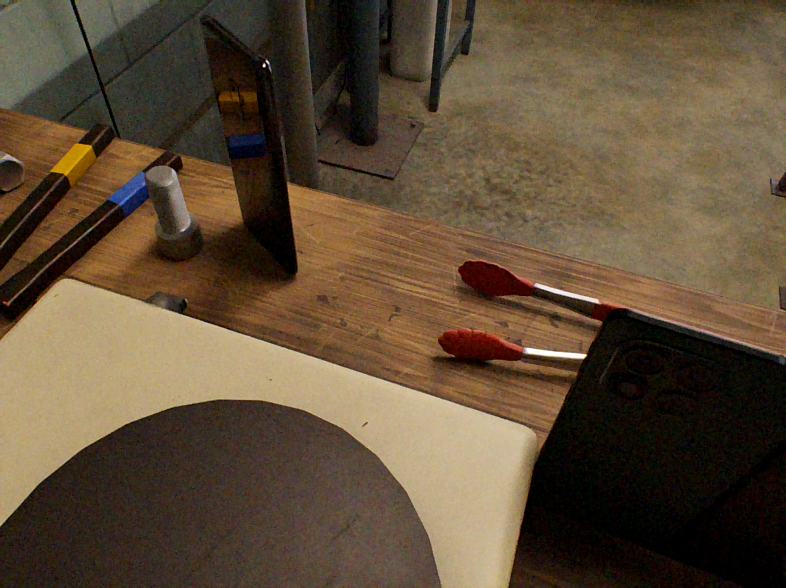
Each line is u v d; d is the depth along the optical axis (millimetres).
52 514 228
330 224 456
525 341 389
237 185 415
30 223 439
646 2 2743
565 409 246
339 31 1883
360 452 246
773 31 2584
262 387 277
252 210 414
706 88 2277
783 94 2260
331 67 2093
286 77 1209
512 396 362
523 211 1809
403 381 367
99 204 466
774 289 1625
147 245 438
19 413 266
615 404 232
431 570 217
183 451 245
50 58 985
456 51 2422
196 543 222
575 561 302
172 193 392
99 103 1115
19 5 907
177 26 1263
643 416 230
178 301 342
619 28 2576
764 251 1718
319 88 2046
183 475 238
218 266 426
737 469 231
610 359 214
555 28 2564
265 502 232
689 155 2005
